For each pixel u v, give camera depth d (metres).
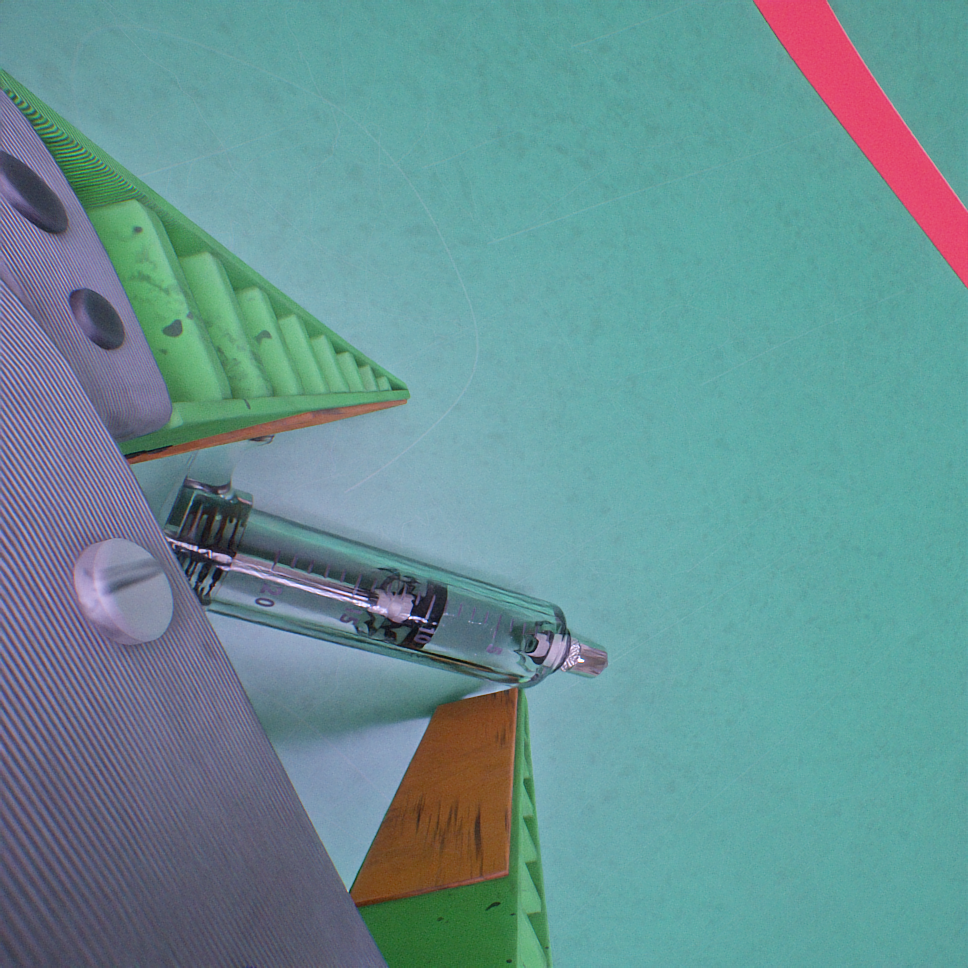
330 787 0.191
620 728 0.227
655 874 0.239
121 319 0.056
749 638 0.245
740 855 0.254
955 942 0.313
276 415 0.087
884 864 0.286
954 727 0.295
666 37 0.209
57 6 0.153
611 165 0.206
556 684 0.216
